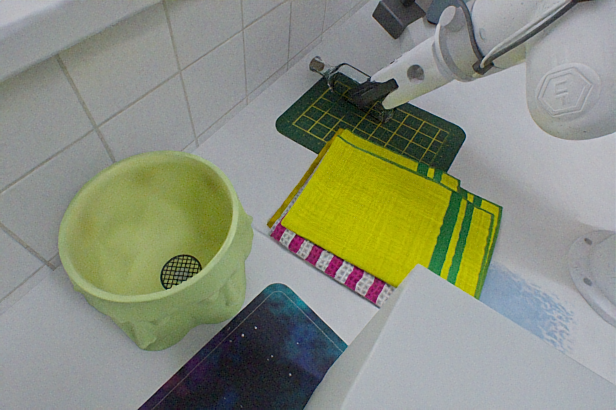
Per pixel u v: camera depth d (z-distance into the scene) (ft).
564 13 0.828
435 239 1.297
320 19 1.995
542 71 0.889
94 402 1.004
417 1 2.511
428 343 0.342
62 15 0.755
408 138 1.675
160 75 1.204
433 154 1.621
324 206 1.360
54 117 0.959
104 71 1.018
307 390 1.043
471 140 1.700
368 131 1.692
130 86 1.121
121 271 1.148
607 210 1.487
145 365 1.066
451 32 1.131
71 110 0.990
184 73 1.294
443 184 1.465
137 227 1.223
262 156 1.581
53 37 0.761
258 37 1.576
